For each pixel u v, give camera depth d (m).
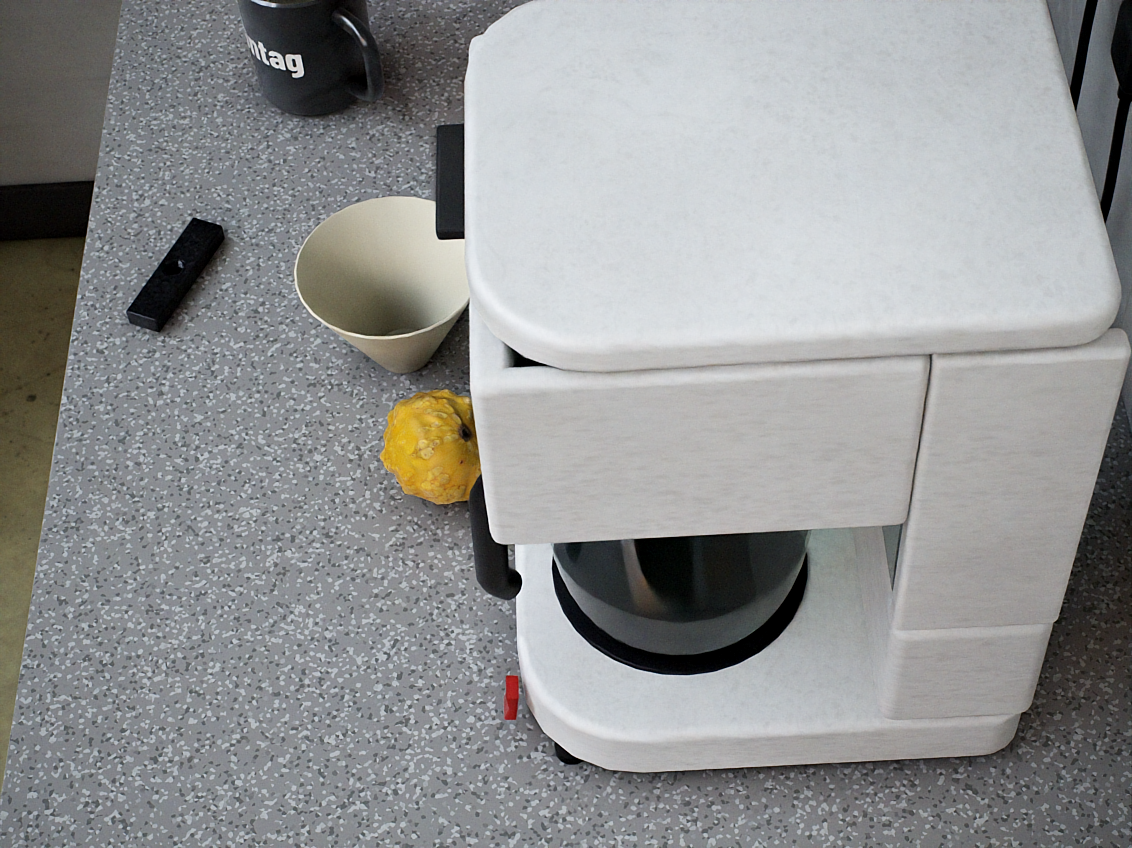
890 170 0.792
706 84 0.826
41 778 1.039
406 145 1.306
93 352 1.212
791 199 0.785
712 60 0.835
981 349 0.756
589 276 0.767
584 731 0.996
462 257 1.164
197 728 1.052
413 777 1.029
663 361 0.755
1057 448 0.806
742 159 0.800
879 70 0.826
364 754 1.039
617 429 0.787
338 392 1.184
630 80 0.830
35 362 2.404
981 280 0.756
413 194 1.279
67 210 2.484
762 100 0.819
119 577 1.112
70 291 2.470
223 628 1.089
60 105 2.358
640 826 1.007
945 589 0.887
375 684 1.063
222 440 1.167
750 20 0.848
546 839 1.005
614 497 0.824
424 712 1.052
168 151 1.313
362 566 1.109
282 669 1.072
